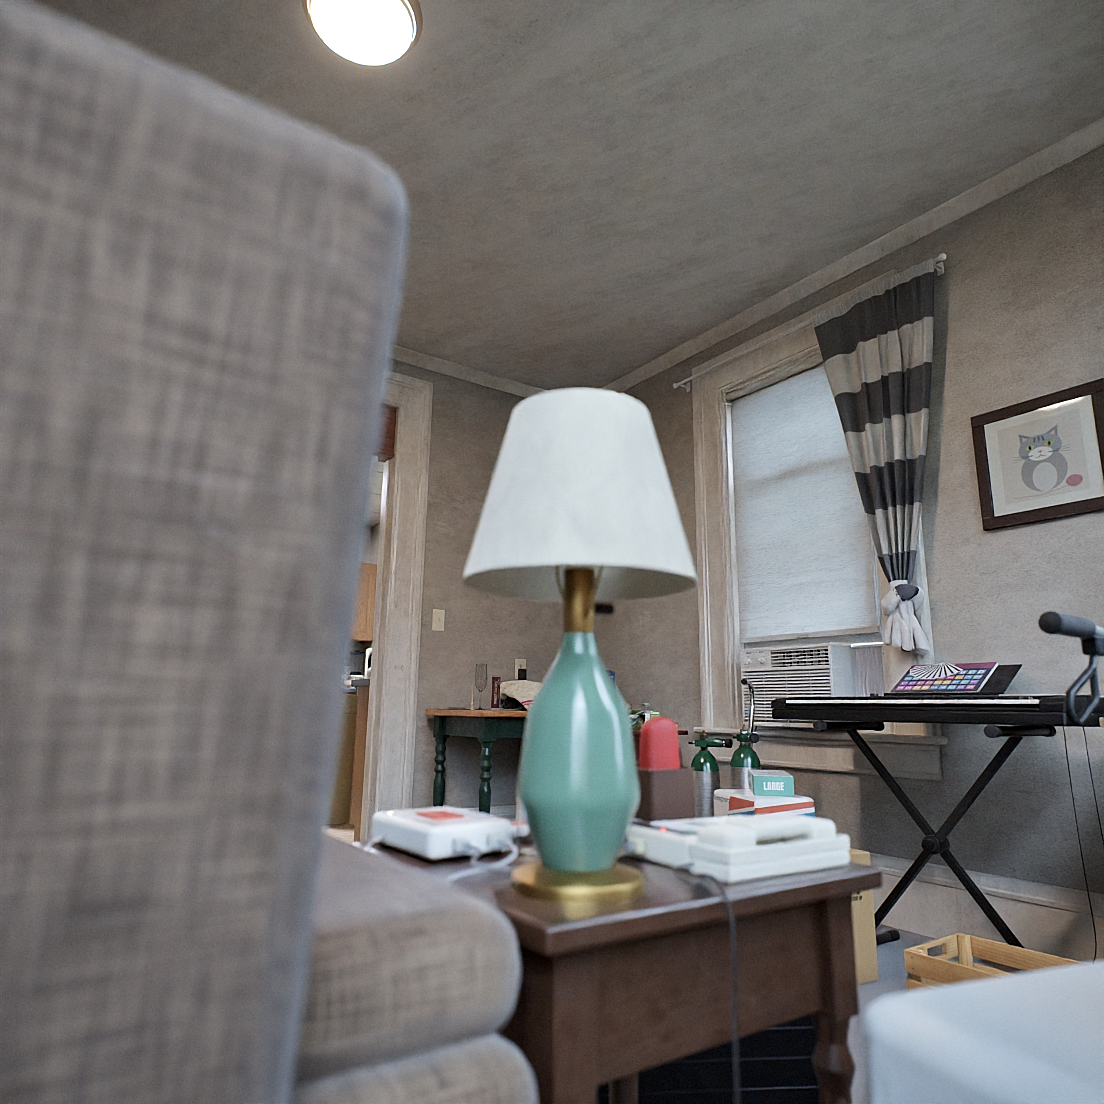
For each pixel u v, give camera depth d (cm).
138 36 223.0
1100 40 219.8
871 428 298.2
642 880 68.3
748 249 321.7
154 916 28.3
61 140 26.1
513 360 427.5
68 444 26.5
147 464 27.8
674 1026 66.2
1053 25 215.3
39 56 25.8
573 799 65.9
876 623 295.4
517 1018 64.4
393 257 33.6
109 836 27.4
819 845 79.3
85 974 27.1
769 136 258.3
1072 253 255.0
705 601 371.0
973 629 265.5
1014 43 221.2
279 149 30.3
